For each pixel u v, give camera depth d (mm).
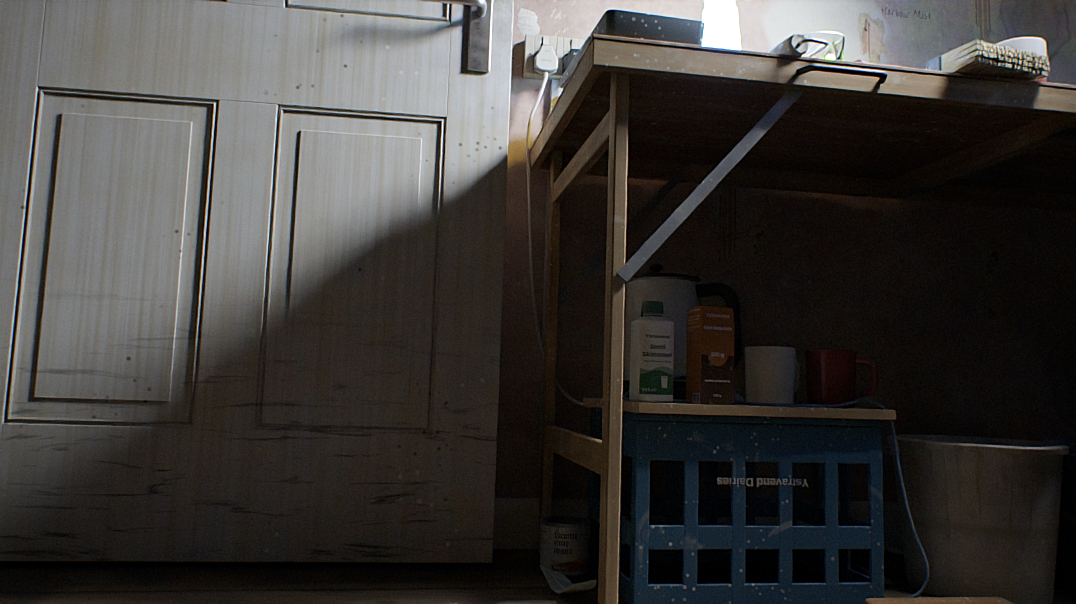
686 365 1249
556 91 1654
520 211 1631
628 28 1105
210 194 1378
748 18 1760
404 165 1424
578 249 1644
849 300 1735
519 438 1586
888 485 1707
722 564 1471
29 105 1348
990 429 1761
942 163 1568
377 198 1412
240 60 1403
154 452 1320
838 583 1208
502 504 1559
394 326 1394
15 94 1347
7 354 1305
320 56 1422
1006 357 1785
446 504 1374
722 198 1706
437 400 1389
